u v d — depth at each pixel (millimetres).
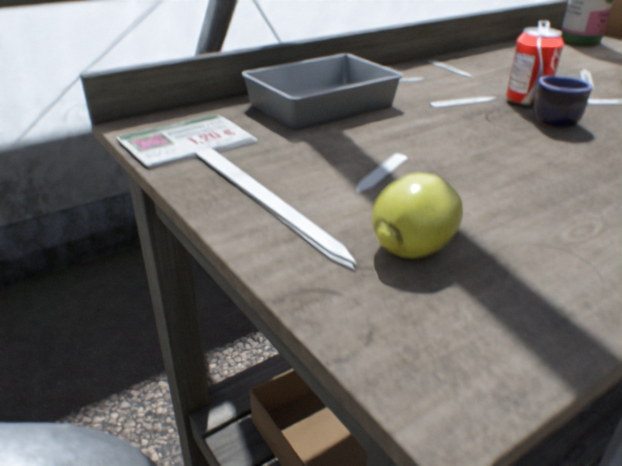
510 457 343
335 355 403
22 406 1410
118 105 785
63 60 1177
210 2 1172
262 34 1428
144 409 1404
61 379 1488
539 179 648
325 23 1503
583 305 454
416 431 348
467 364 397
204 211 578
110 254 1988
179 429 1130
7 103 1212
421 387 378
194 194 609
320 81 914
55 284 1837
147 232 835
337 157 695
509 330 427
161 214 794
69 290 1811
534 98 839
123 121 792
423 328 428
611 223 565
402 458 341
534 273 491
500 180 645
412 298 459
